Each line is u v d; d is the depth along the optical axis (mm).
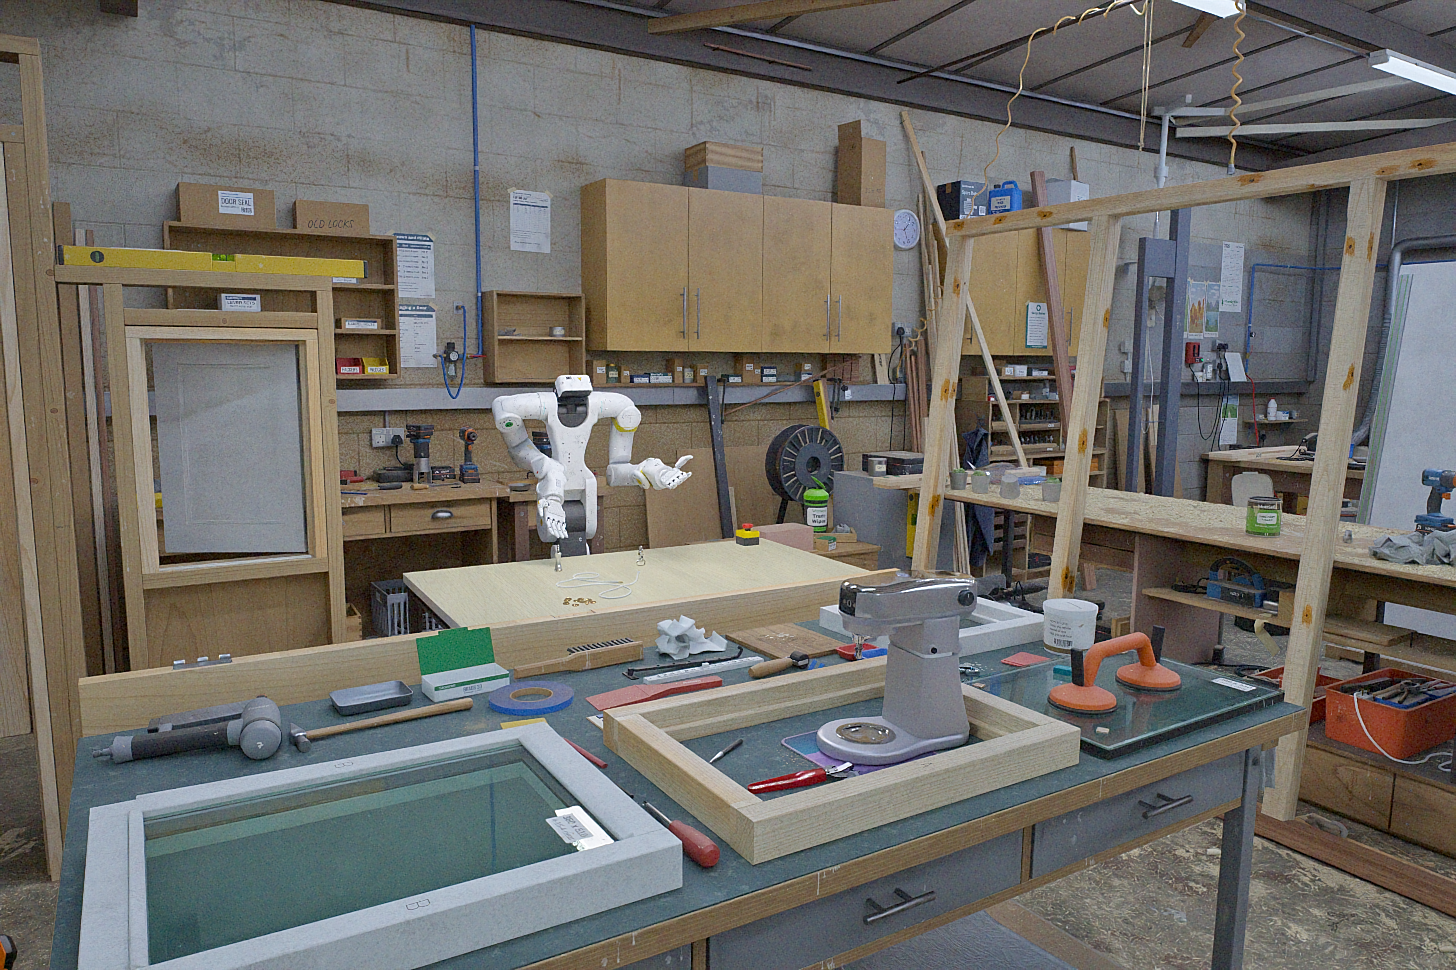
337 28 4375
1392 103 7166
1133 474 6908
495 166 4815
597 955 1048
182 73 4085
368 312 4575
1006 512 5063
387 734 1618
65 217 3896
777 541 4358
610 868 1102
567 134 4987
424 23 4566
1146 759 1537
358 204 4312
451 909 1009
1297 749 2999
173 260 2741
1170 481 7133
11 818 3122
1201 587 3802
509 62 4792
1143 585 3834
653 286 4983
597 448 5270
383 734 1618
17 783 3379
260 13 4210
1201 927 2574
